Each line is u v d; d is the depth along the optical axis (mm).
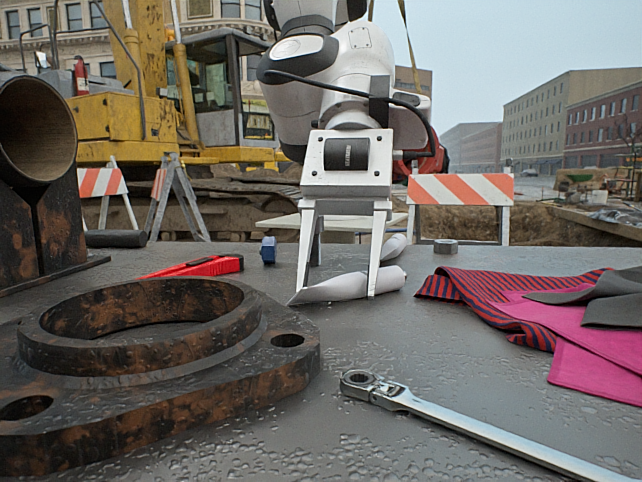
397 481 168
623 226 6920
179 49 6322
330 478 170
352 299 402
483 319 336
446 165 4939
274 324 288
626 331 278
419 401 216
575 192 10186
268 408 221
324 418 211
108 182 3164
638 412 212
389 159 431
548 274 482
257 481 169
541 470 173
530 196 13312
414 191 2621
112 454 185
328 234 1176
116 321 326
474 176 2530
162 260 591
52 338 221
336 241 1172
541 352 282
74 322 296
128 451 189
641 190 11135
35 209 480
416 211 2922
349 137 456
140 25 5904
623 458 179
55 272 496
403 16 4555
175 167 2556
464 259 566
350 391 230
